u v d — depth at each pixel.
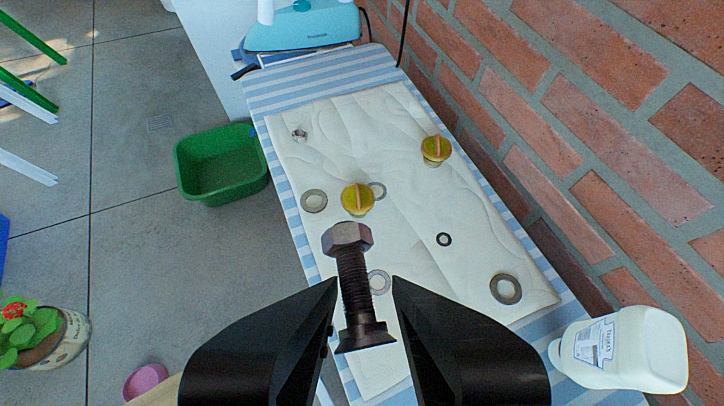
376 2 0.859
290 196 0.491
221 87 1.472
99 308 1.210
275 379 0.066
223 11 1.218
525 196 0.576
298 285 1.275
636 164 0.376
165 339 1.160
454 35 0.602
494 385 0.064
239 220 1.422
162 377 1.073
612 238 0.439
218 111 1.776
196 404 0.063
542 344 0.388
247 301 1.238
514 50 0.484
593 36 0.371
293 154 0.531
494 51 0.522
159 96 1.827
